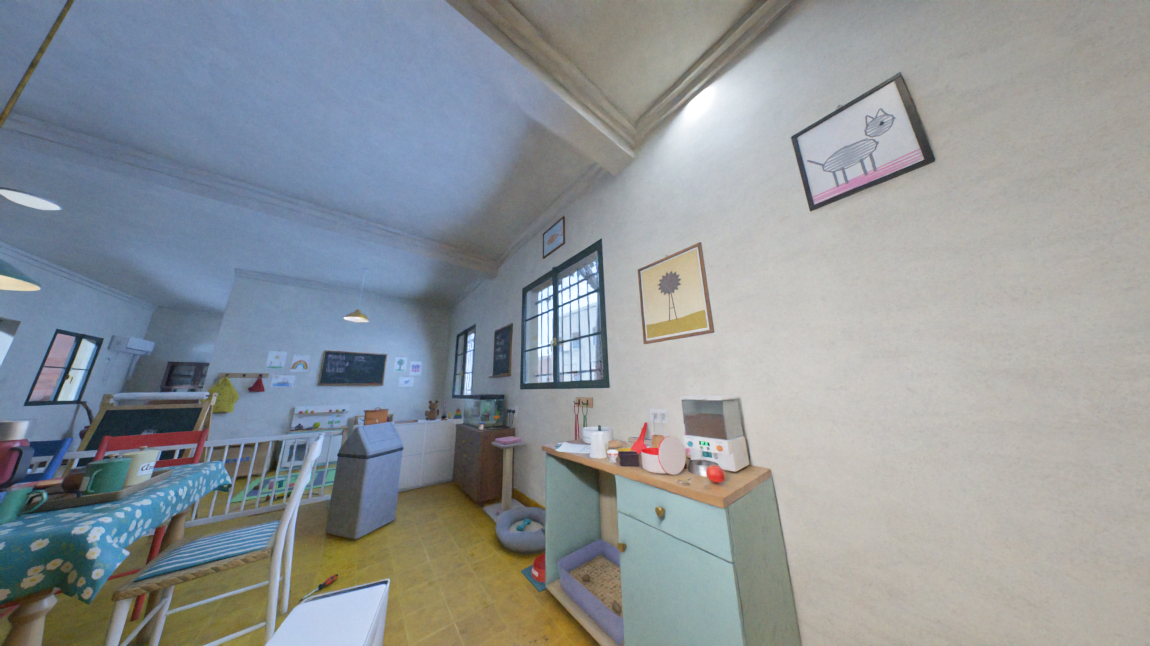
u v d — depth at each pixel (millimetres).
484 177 2417
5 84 1648
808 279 1103
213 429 3741
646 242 1806
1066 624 640
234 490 3113
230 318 4027
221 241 3379
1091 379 651
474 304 4720
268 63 1560
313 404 4414
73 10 1335
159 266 4017
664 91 1735
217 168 2283
